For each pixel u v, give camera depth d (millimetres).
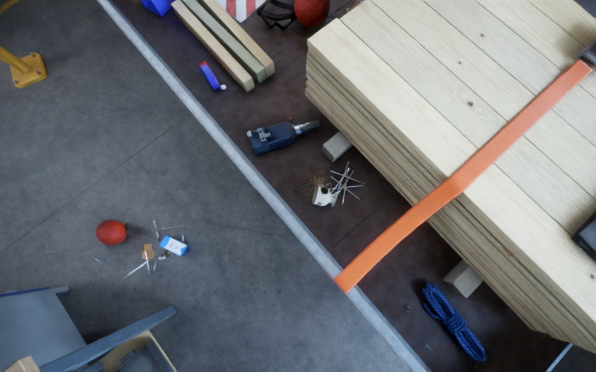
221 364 1497
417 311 942
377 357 1501
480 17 786
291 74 1151
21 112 1845
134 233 1660
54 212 1691
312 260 1620
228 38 1111
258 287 1587
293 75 1150
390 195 1034
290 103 1121
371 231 1004
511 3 796
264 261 1620
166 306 1566
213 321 1547
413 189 870
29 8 2039
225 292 1582
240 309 1561
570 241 643
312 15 1095
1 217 1685
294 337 1526
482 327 929
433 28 778
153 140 1795
